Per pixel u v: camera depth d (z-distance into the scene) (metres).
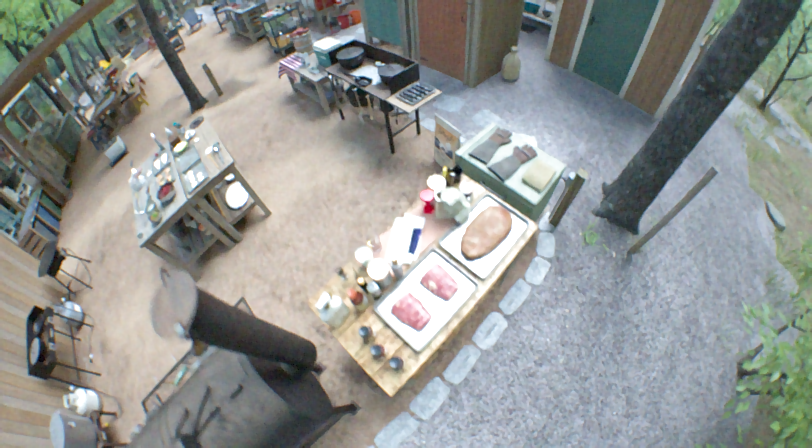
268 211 2.706
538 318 2.204
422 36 3.776
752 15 0.760
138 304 2.129
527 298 2.298
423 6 3.345
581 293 2.302
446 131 2.649
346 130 3.418
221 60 5.155
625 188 2.377
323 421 1.005
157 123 3.979
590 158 3.160
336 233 2.638
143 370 1.765
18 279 1.110
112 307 2.062
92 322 1.912
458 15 3.121
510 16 3.411
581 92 3.935
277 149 3.287
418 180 2.966
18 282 1.096
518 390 1.908
